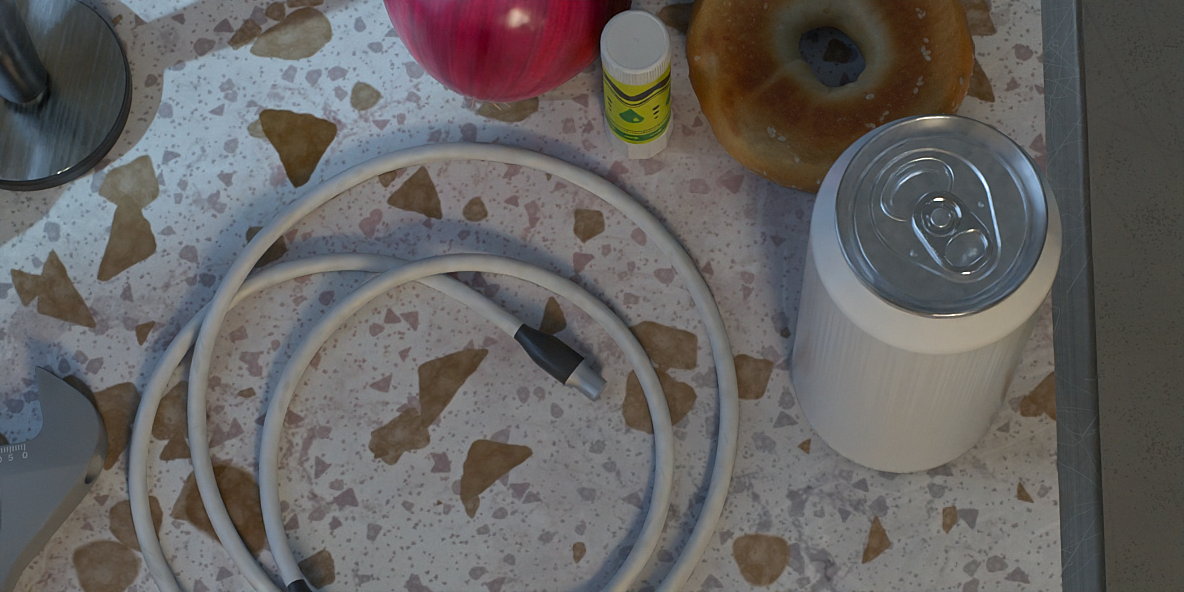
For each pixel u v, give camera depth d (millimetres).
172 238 993
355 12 1012
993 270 815
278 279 984
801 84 973
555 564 962
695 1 987
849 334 838
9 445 965
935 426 903
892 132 823
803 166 968
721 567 961
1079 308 980
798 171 969
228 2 1014
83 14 1004
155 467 974
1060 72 1001
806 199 991
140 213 996
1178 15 1938
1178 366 1879
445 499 969
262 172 998
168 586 958
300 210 988
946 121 823
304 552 966
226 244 992
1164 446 1867
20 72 967
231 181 998
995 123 996
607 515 966
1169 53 1932
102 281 990
